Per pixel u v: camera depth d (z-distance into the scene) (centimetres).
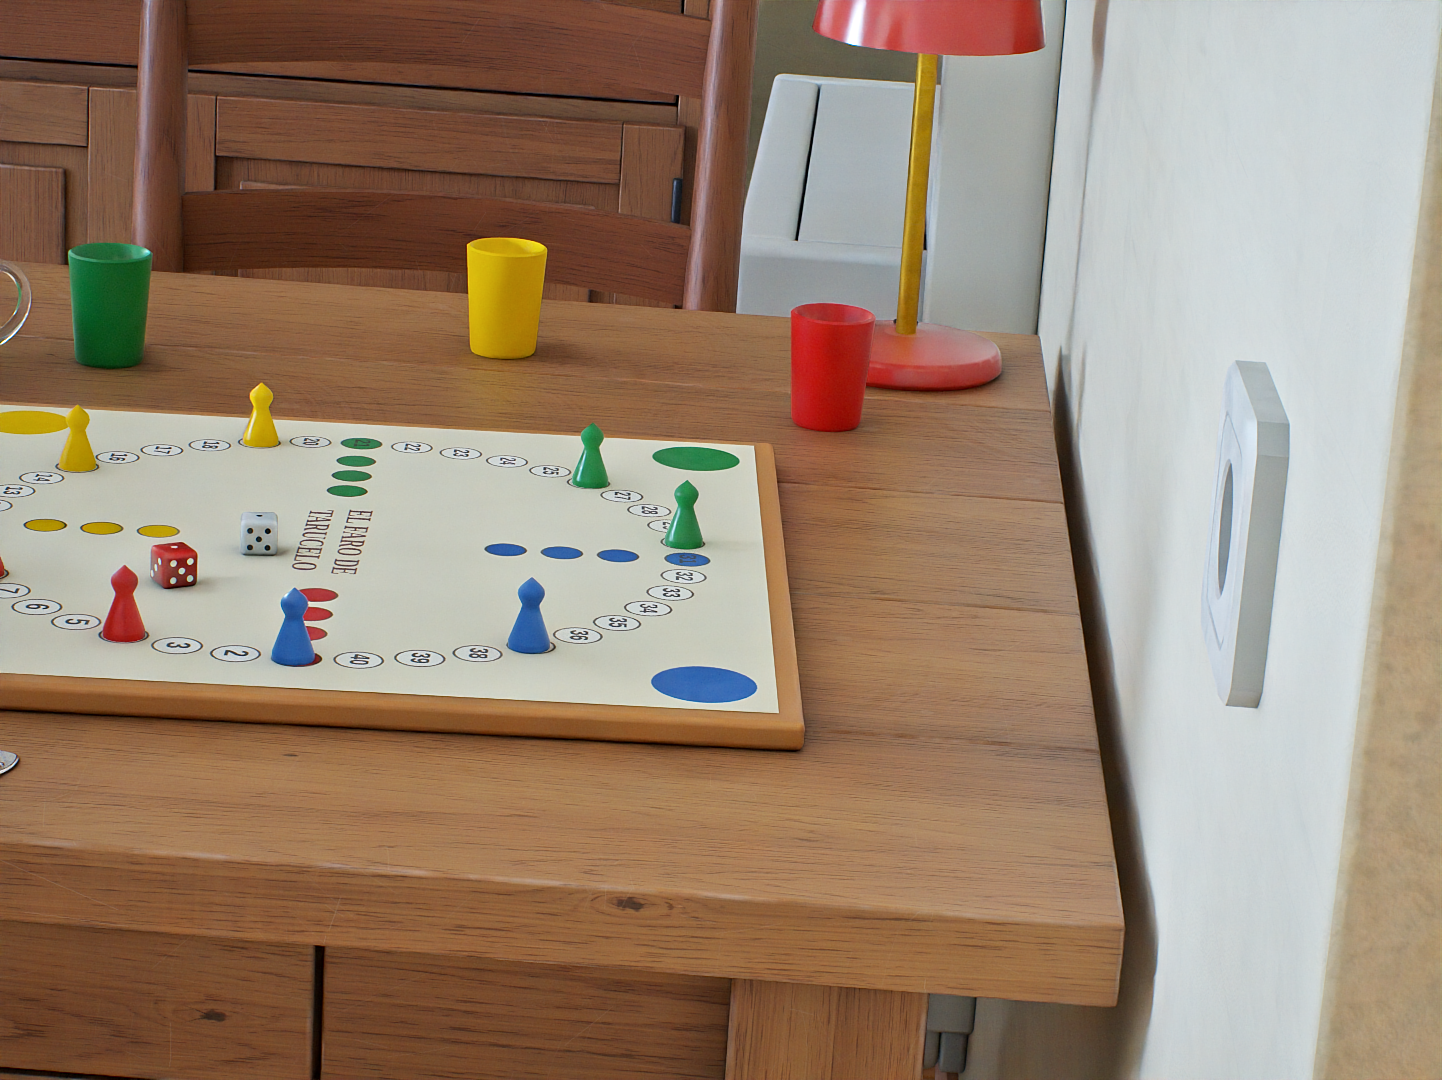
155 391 178.5
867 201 251.1
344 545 151.8
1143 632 135.5
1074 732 138.5
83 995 131.0
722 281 220.1
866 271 234.5
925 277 234.4
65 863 121.6
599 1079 131.1
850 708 139.6
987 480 172.3
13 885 121.9
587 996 130.1
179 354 185.9
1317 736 85.9
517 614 144.3
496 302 188.0
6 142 315.2
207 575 146.7
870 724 137.9
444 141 312.3
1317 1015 83.2
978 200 226.4
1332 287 89.2
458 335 193.5
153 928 122.1
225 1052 131.4
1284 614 93.9
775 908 120.7
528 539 154.3
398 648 139.4
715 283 220.0
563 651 140.3
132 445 164.5
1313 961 83.7
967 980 121.2
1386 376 79.1
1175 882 116.7
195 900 121.7
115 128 313.5
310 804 126.2
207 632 139.8
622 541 154.9
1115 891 123.2
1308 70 97.3
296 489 159.3
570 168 312.5
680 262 221.6
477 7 221.3
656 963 121.6
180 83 220.0
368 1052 131.3
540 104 313.4
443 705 133.6
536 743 133.6
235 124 312.8
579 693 135.7
